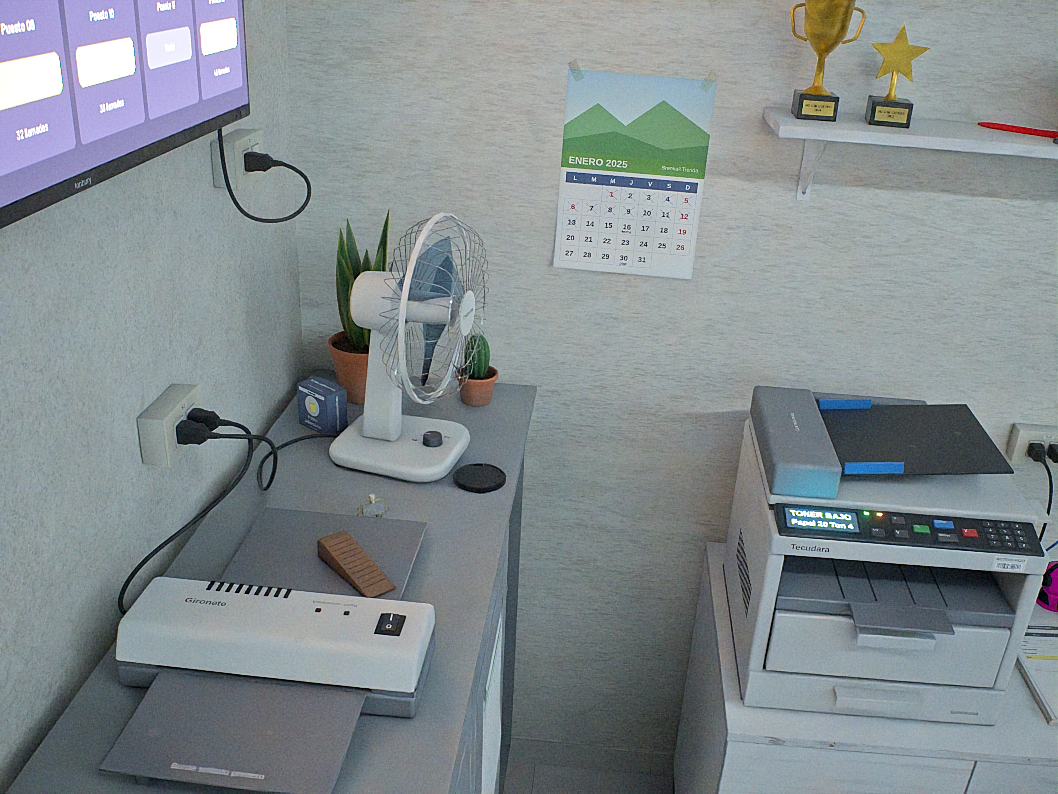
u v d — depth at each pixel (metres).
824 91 1.586
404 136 1.783
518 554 2.105
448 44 1.708
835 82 1.677
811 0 1.524
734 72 1.685
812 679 1.561
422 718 1.105
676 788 2.210
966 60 1.641
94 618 1.201
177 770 0.970
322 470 1.604
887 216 1.765
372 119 1.774
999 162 1.707
